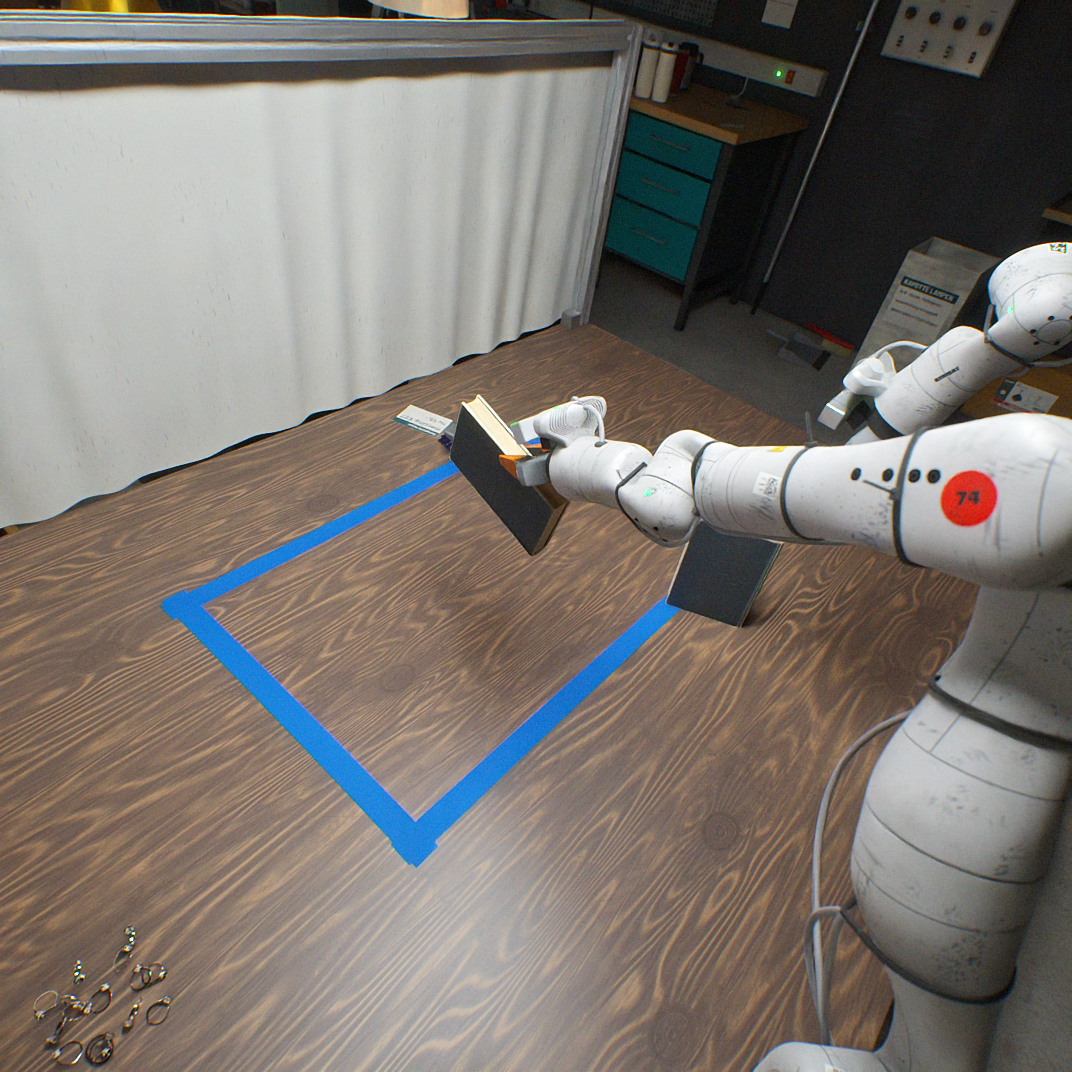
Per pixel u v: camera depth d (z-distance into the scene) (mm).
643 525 655
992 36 2858
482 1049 717
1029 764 385
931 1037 431
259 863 814
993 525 352
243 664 1001
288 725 942
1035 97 2903
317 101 1137
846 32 3222
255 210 1150
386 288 1422
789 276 3823
